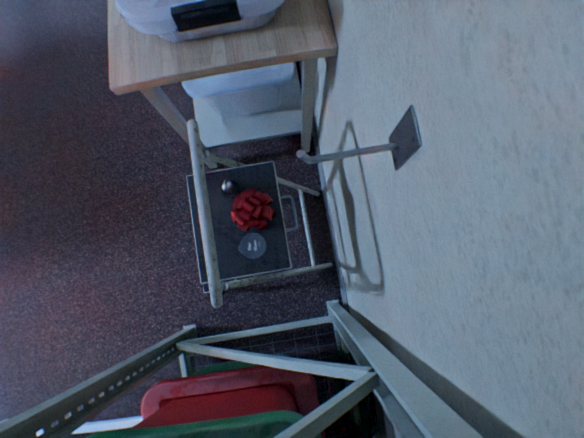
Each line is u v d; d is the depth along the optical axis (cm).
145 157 173.2
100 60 180.0
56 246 168.0
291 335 162.8
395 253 66.7
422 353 59.8
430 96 40.3
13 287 165.5
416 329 61.3
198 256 97.4
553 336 25.2
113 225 169.1
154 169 172.4
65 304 164.5
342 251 143.4
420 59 40.8
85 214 169.8
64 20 183.6
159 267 166.7
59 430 68.0
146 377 106.8
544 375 26.7
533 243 26.4
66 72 179.4
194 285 165.6
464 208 37.1
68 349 161.9
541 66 21.8
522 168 26.3
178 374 160.7
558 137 21.7
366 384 61.4
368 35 58.9
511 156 27.4
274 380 107.8
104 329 163.2
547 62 21.2
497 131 28.7
